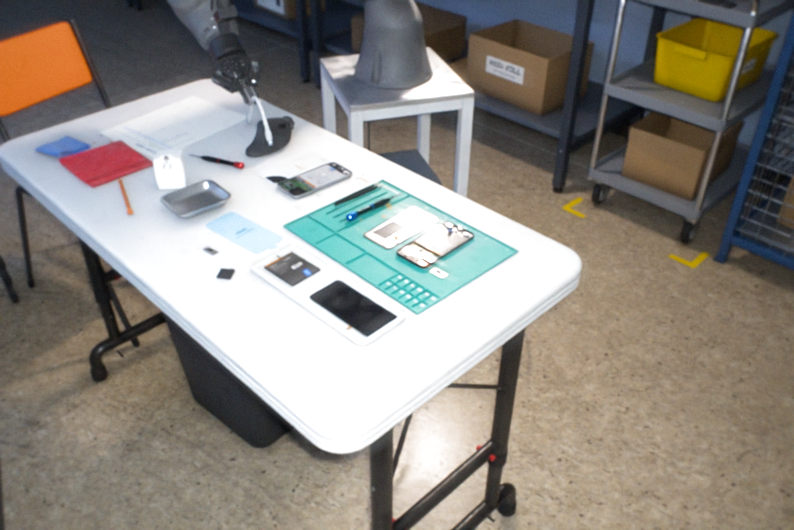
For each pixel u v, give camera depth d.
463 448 1.891
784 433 1.932
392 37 2.083
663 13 2.925
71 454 1.866
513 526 1.704
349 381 1.054
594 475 1.822
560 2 3.328
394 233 1.359
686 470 1.835
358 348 1.111
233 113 1.796
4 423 1.948
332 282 1.234
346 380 1.055
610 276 2.497
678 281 2.476
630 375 2.110
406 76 2.133
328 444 0.995
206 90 1.915
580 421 1.967
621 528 1.699
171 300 1.204
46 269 2.515
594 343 2.221
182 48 4.303
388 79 2.130
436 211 1.426
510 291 1.226
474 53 3.132
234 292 1.220
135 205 1.445
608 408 2.006
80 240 1.854
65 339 2.223
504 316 1.173
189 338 1.789
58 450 1.876
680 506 1.748
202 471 1.827
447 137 3.355
